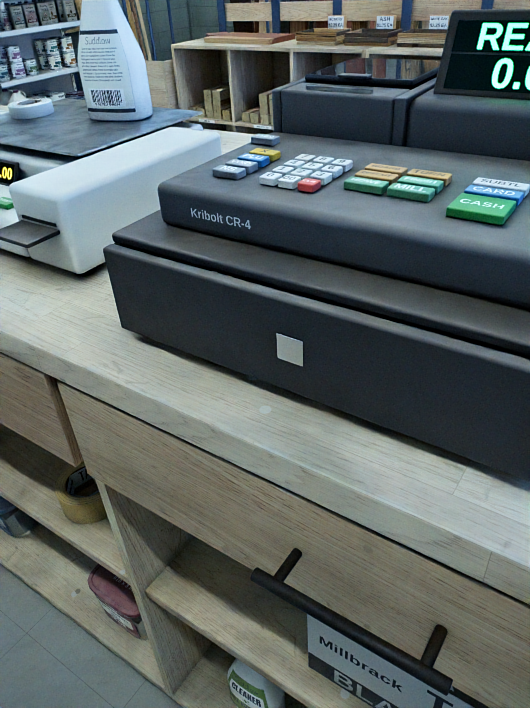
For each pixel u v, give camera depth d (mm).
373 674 662
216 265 461
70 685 1185
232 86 3061
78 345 566
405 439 431
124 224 696
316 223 426
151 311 519
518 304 369
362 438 435
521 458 368
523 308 372
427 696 618
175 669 1022
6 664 1229
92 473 665
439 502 381
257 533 513
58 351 559
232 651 780
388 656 408
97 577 1129
